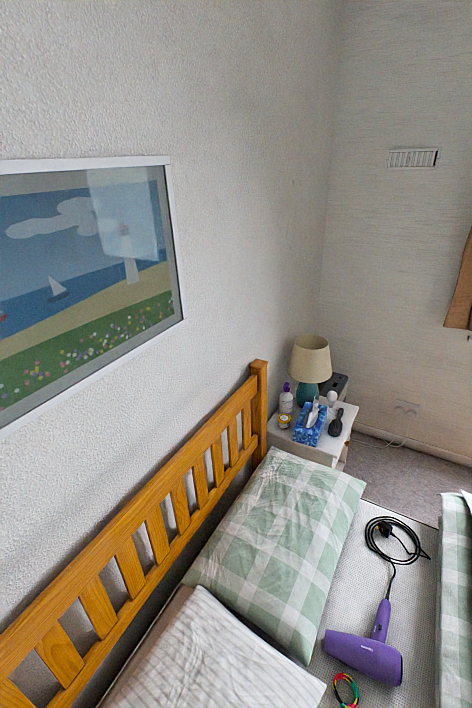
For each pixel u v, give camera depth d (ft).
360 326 7.160
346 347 7.537
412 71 5.018
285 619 3.259
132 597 3.420
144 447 3.348
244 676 2.862
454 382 6.712
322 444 5.550
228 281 4.002
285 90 4.147
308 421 5.486
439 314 6.299
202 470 4.100
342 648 3.182
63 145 2.043
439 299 6.188
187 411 3.869
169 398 3.520
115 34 2.166
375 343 7.163
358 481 4.693
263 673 2.883
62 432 2.491
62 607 2.608
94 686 3.519
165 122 2.669
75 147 2.108
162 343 3.231
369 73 5.270
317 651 3.327
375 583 3.825
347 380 7.433
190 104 2.854
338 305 7.195
